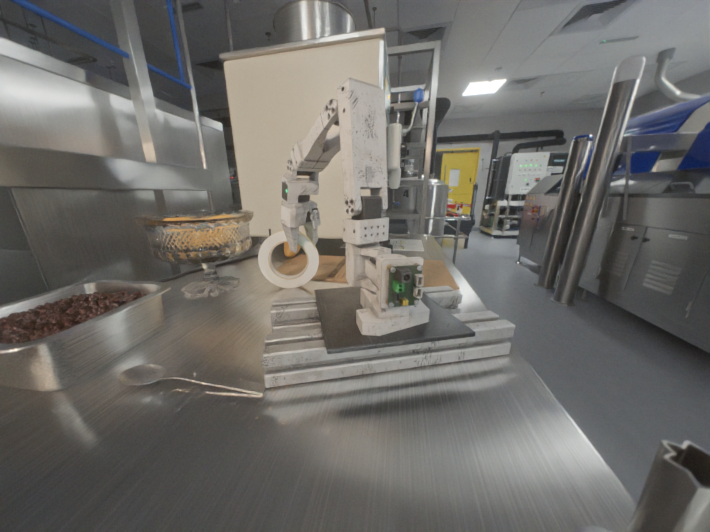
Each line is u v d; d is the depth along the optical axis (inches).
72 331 9.29
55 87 37.06
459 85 172.22
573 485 6.46
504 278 123.00
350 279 12.75
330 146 14.01
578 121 228.17
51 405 9.16
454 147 255.94
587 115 225.55
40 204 36.20
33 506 6.17
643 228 72.14
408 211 65.46
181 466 7.03
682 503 3.68
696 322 58.94
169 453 7.39
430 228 130.23
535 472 6.77
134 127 48.25
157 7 97.62
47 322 10.95
